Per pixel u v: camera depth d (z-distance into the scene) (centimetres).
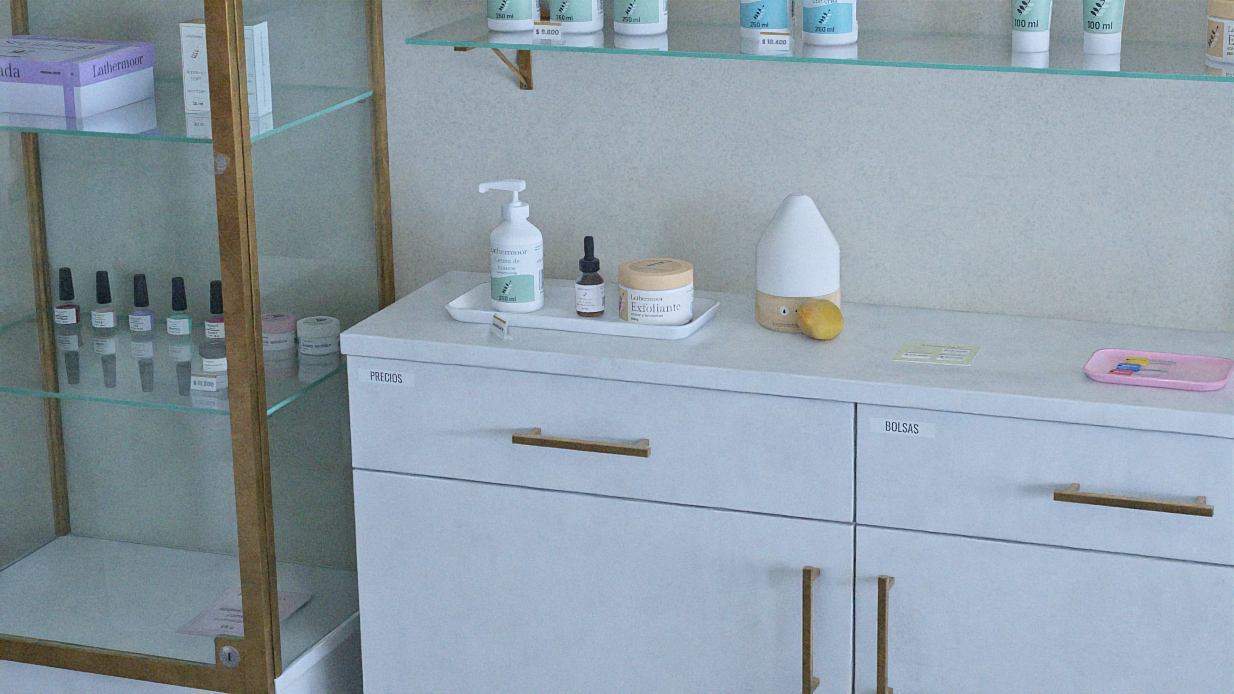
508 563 291.0
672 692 287.8
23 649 308.9
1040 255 288.6
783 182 297.4
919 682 276.3
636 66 300.2
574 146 305.8
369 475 294.6
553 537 288.0
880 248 295.3
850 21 277.4
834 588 277.0
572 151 306.1
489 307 296.7
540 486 286.8
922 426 268.2
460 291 306.3
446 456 290.2
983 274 291.6
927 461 269.1
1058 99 283.1
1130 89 279.9
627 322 287.7
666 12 287.8
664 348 281.2
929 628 274.2
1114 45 269.1
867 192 294.0
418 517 293.7
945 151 289.4
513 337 286.6
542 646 292.3
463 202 313.3
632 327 284.5
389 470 293.5
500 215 311.9
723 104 297.5
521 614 292.2
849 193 294.9
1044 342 280.6
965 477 268.1
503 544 290.6
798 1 290.9
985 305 292.5
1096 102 281.6
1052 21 281.0
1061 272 288.2
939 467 268.8
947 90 287.4
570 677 292.1
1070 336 282.7
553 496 286.6
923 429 268.2
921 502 270.6
